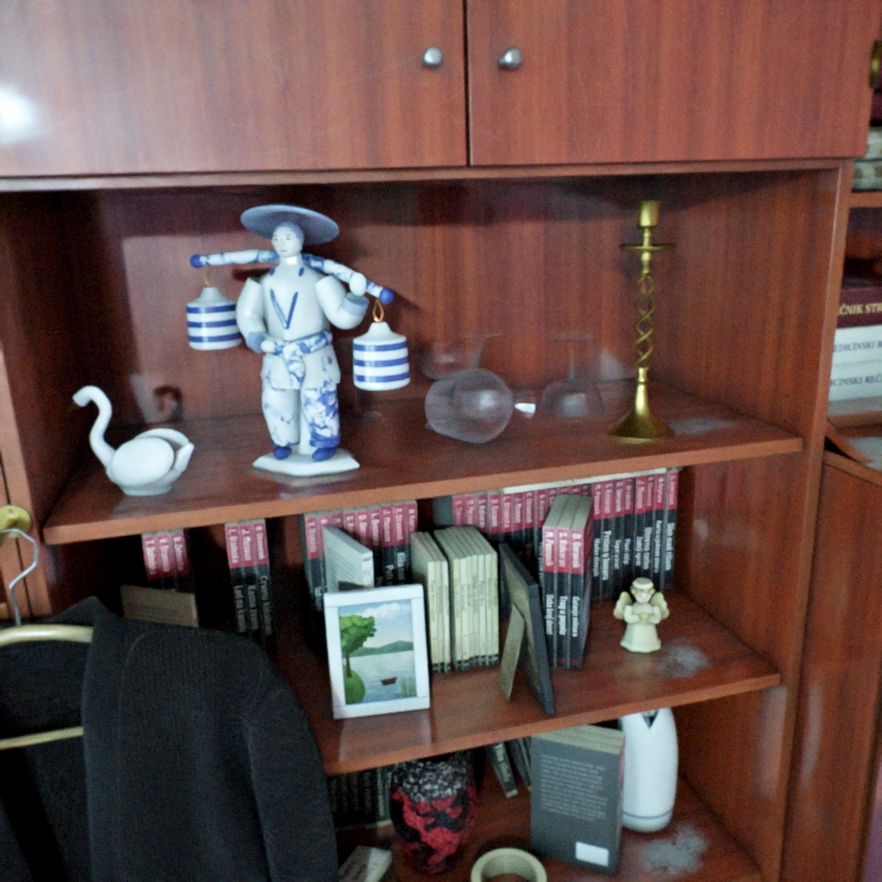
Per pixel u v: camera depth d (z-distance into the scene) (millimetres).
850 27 820
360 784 1253
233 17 675
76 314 1085
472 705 1027
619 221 1259
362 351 833
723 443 967
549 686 990
